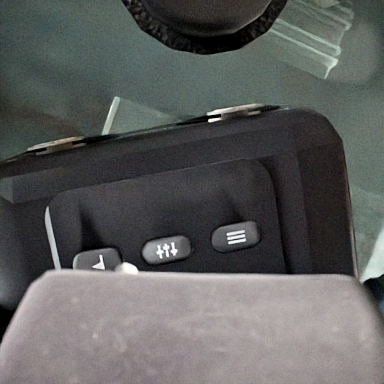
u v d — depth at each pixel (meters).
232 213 0.100
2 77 0.562
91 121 0.575
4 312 0.103
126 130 0.579
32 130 0.573
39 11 0.554
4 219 0.099
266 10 0.130
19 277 0.101
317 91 0.584
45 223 0.098
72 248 0.099
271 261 0.102
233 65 0.575
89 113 0.574
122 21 0.561
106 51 0.565
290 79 0.580
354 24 0.575
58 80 0.567
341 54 0.579
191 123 0.111
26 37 0.557
